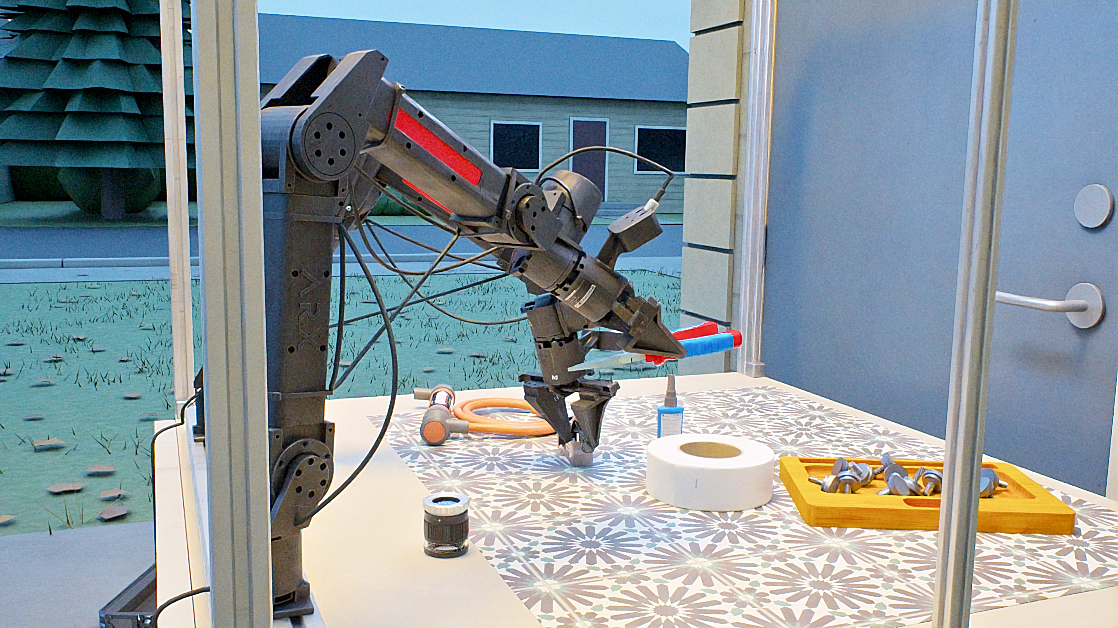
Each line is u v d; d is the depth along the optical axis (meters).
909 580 0.999
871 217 1.866
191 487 1.246
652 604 0.933
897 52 1.784
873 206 1.860
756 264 1.966
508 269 1.260
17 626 2.573
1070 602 0.956
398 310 0.909
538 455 1.407
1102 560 1.060
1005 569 1.031
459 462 1.368
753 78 1.923
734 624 0.895
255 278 0.513
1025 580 1.004
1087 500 1.257
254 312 0.515
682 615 0.912
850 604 0.941
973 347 0.737
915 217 1.755
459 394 1.776
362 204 1.252
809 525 1.147
